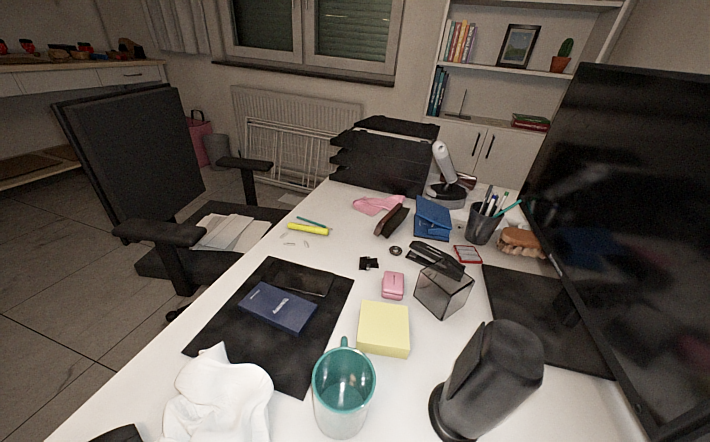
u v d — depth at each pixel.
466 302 0.584
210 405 0.375
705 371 0.250
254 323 0.497
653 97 0.362
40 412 0.947
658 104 0.352
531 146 1.609
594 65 0.502
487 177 1.780
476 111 1.856
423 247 0.658
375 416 0.394
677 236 0.297
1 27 1.970
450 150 1.770
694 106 0.306
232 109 2.515
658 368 0.290
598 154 0.446
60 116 0.701
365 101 2.092
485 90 1.779
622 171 0.390
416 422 0.392
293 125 2.252
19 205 1.924
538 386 0.269
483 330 0.326
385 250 0.708
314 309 0.514
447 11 1.437
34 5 2.092
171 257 0.837
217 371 0.379
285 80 2.213
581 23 1.482
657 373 0.291
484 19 1.603
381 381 0.435
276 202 2.232
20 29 2.055
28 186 2.138
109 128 0.797
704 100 0.296
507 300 0.582
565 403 0.429
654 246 0.321
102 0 2.383
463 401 0.324
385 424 0.386
